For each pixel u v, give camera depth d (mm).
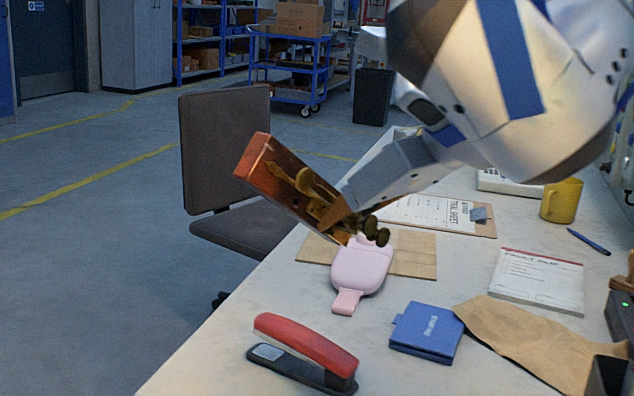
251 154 609
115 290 2492
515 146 412
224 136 2126
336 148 5129
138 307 2380
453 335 816
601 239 1269
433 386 730
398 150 540
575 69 402
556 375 761
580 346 829
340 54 13404
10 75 4862
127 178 3886
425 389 723
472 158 537
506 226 1294
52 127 4977
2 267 2598
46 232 2982
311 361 708
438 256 1108
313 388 706
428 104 512
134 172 4018
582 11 445
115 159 4265
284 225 2110
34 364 1982
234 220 2085
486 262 1101
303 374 717
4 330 2152
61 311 2304
